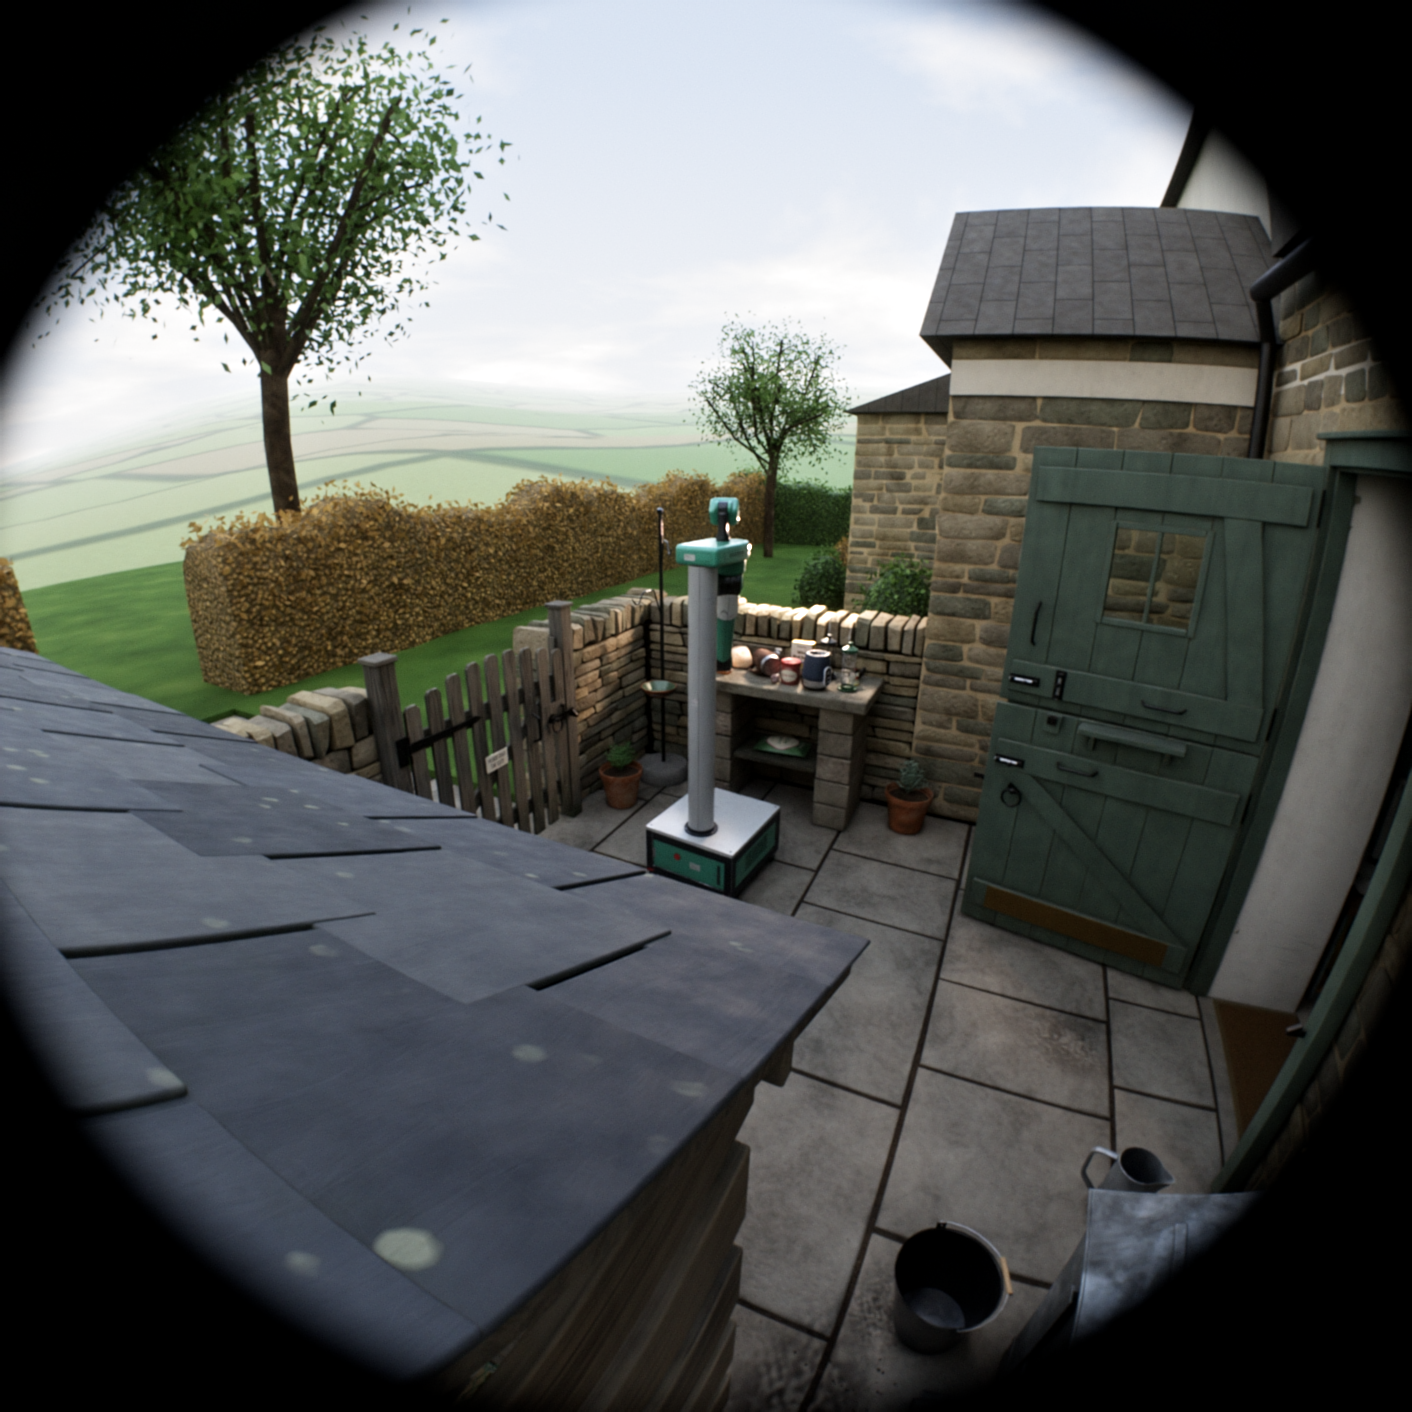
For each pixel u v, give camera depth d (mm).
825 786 3543
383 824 536
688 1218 365
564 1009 271
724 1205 434
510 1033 239
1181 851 2274
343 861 409
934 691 3550
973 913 2863
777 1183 1767
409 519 6803
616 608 3991
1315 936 2105
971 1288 1375
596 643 3823
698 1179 368
